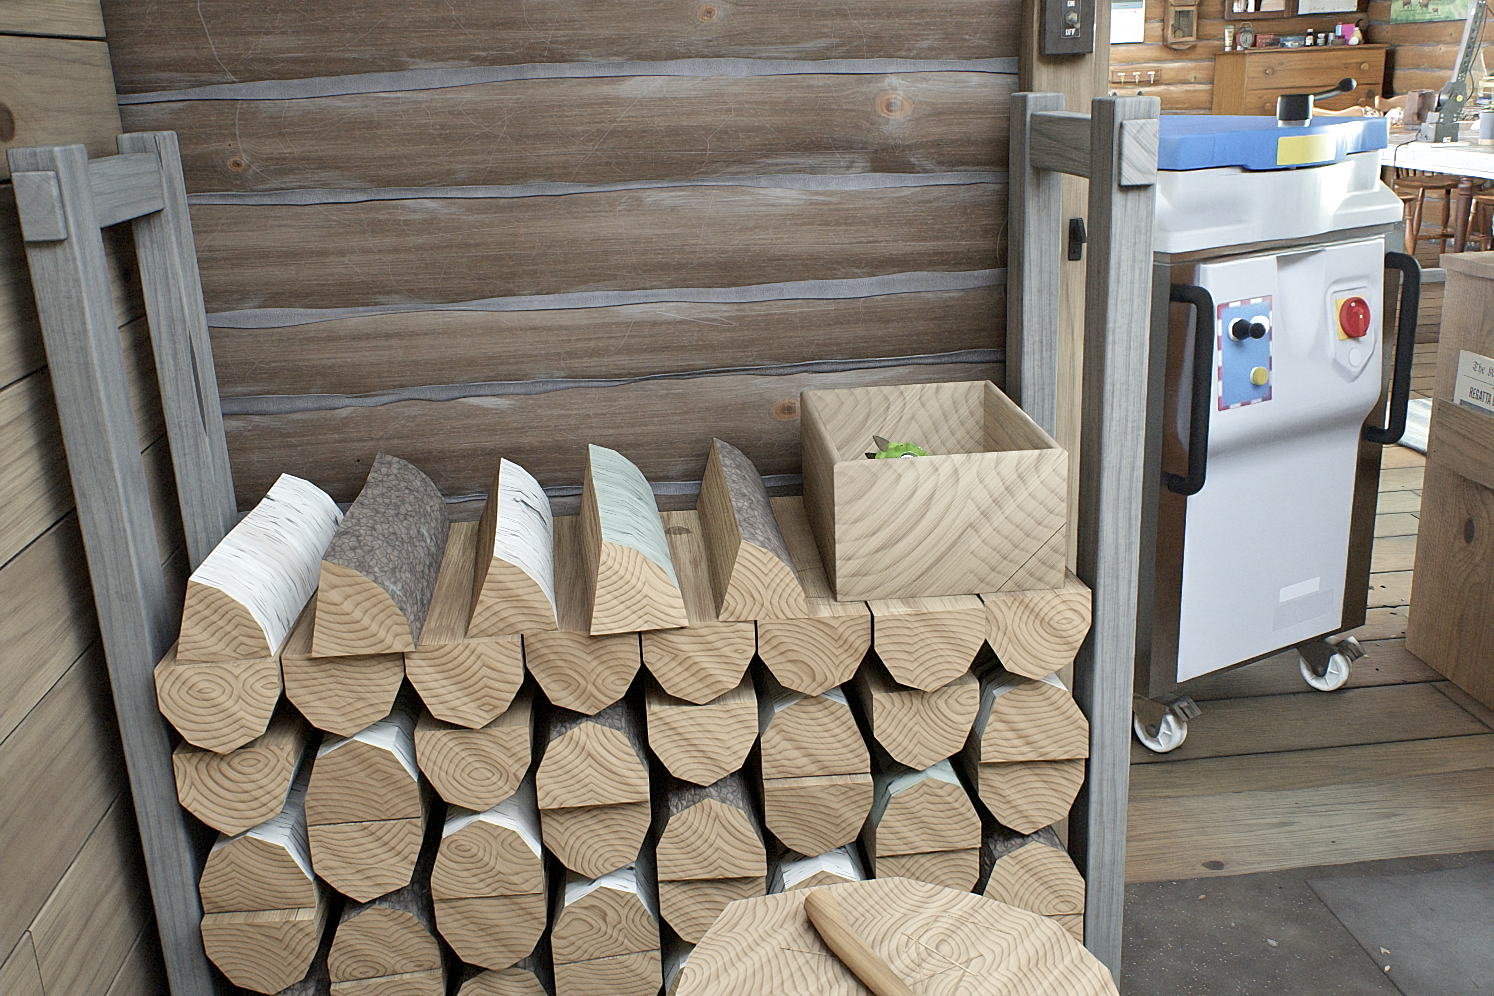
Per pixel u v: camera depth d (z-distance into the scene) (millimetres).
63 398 1258
